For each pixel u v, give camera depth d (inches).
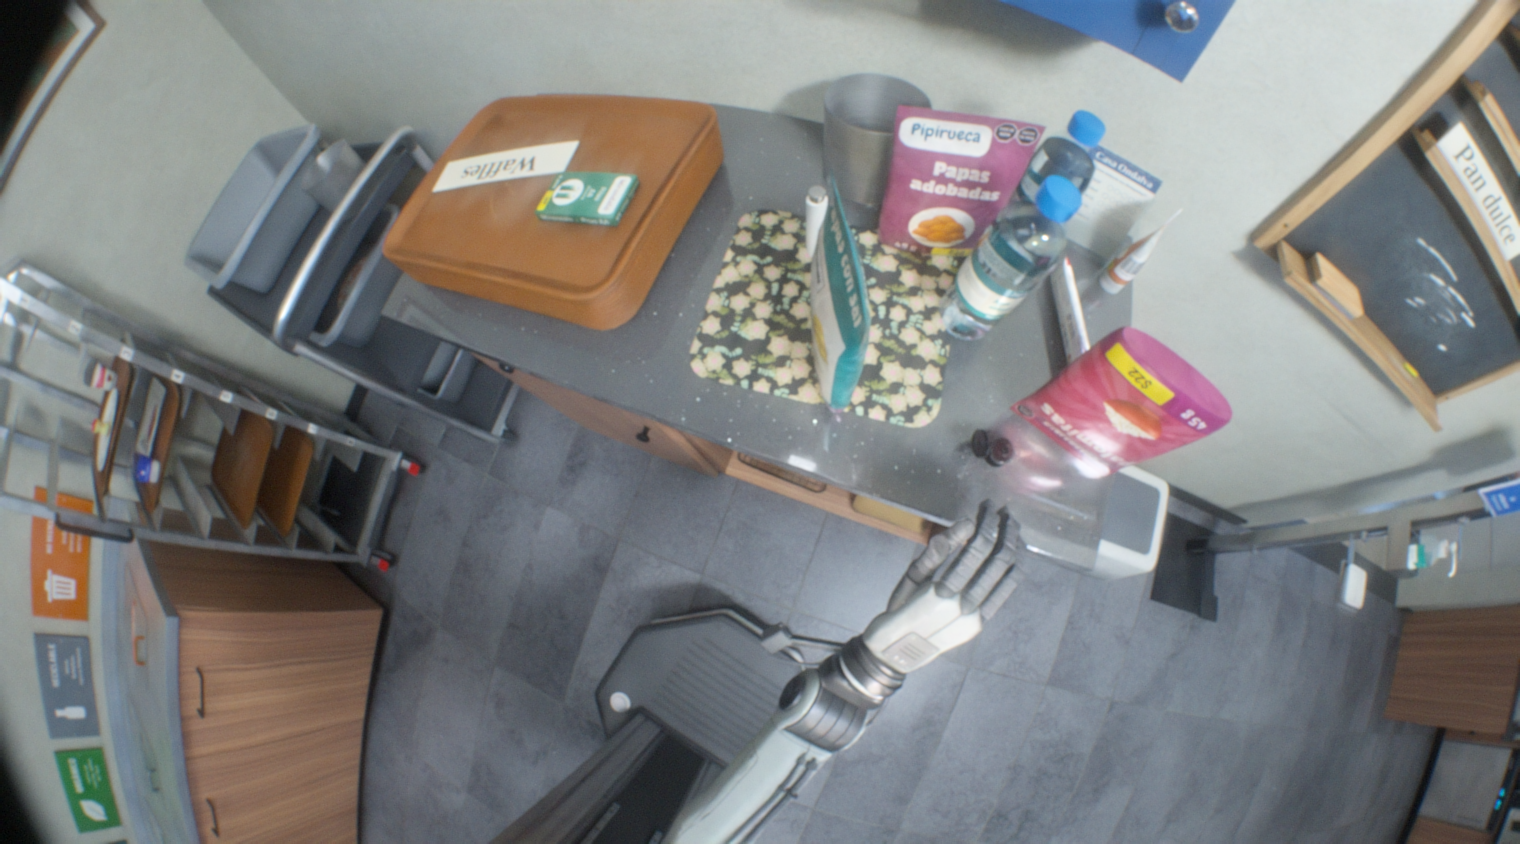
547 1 17.11
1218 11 5.98
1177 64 8.39
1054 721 46.11
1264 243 15.74
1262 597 47.88
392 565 49.20
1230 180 14.68
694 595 50.35
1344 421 22.51
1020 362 19.33
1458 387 10.74
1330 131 8.73
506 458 53.91
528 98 19.93
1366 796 34.57
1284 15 6.24
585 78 23.32
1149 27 7.83
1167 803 41.98
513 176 18.75
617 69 22.27
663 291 20.26
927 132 13.80
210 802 13.61
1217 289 21.23
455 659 48.18
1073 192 11.36
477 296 19.76
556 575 50.75
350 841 35.21
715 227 21.00
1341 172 9.44
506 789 44.36
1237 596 48.21
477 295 19.72
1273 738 42.36
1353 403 20.42
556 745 46.10
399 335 35.26
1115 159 15.99
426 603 49.72
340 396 51.59
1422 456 17.83
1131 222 18.06
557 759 45.68
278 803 23.94
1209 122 12.83
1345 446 24.57
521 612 49.73
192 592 19.19
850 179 19.77
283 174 18.31
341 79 22.49
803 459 18.52
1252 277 18.74
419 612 49.44
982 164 14.55
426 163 25.08
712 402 19.07
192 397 25.91
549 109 20.13
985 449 17.86
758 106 23.33
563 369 19.53
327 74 21.46
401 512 52.41
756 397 19.09
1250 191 14.40
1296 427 27.13
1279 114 10.06
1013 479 18.23
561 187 17.83
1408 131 5.22
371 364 34.71
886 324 19.62
